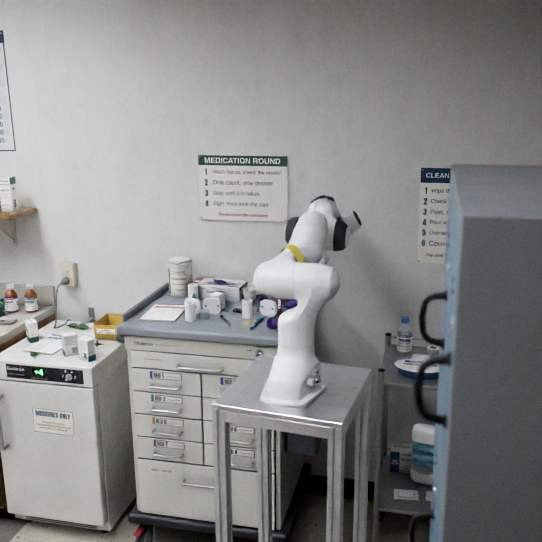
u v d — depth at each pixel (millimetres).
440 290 3016
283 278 1961
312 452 2777
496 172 1213
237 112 3023
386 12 2784
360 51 2844
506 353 826
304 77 2921
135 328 2709
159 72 3058
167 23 2995
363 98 2888
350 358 3190
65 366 2836
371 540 3043
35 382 2902
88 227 3327
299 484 3150
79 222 3331
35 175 3322
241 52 2955
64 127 3226
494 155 2827
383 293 3078
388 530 3112
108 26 3058
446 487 887
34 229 3397
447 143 2857
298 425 1894
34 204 3362
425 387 2558
